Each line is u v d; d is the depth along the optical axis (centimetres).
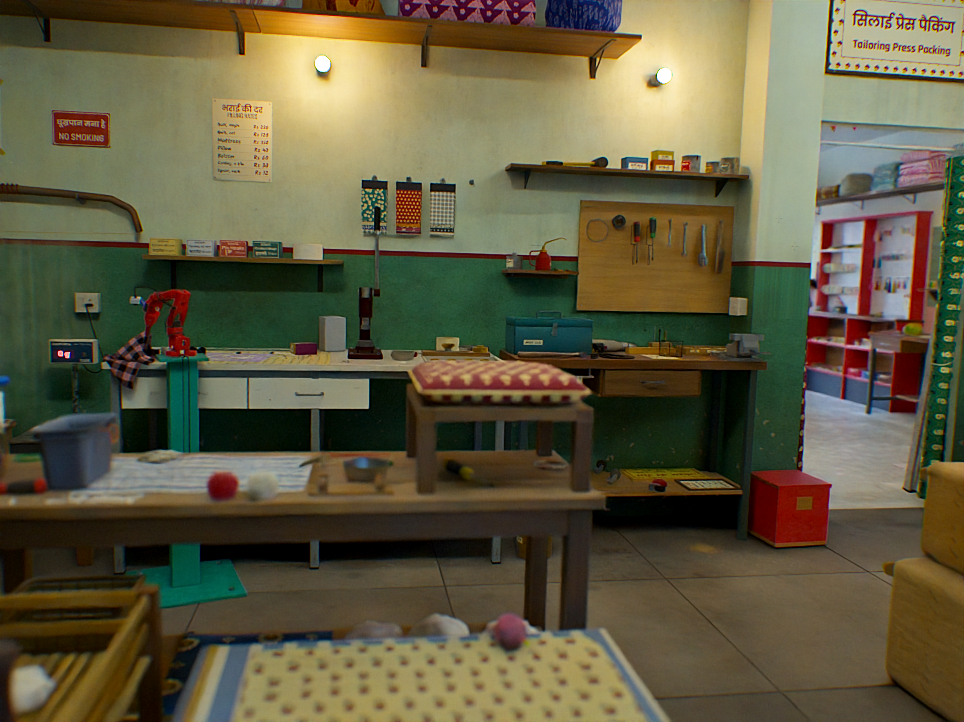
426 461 185.7
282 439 387.7
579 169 380.5
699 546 375.4
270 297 379.6
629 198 401.2
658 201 403.6
